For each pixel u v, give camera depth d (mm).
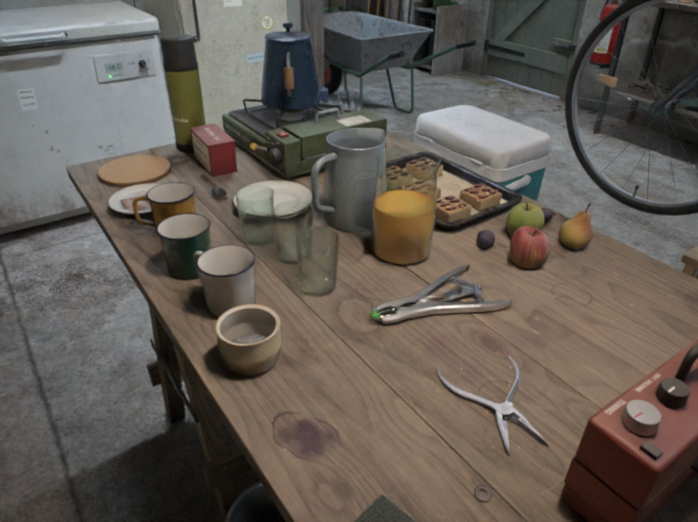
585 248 1005
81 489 1421
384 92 4418
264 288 887
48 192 2422
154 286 887
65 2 2658
